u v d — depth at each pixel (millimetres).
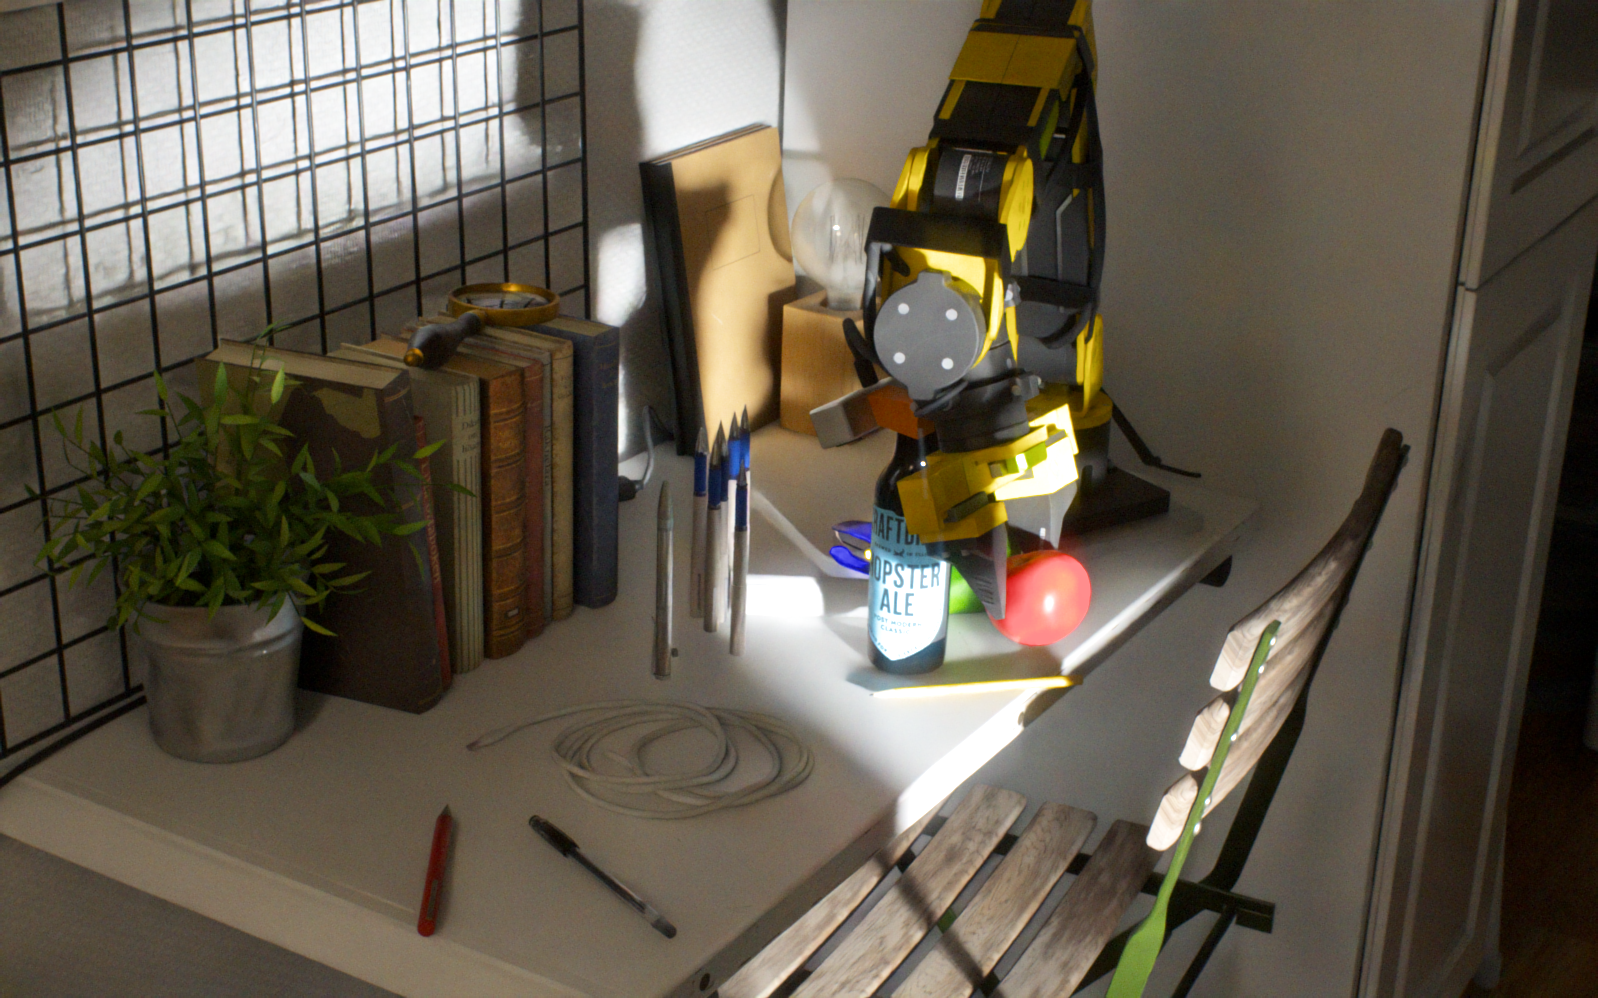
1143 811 2135
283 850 1402
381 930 1336
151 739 1523
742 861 1410
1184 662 2068
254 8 1542
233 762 1499
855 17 2046
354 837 1419
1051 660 1680
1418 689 1965
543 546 1670
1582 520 3253
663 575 1599
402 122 1692
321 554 1384
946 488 1413
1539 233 1975
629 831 1438
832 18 2058
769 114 2115
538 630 1683
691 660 1659
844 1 2047
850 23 2051
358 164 1661
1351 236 1877
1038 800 2190
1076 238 1728
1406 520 1924
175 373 1553
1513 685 2283
